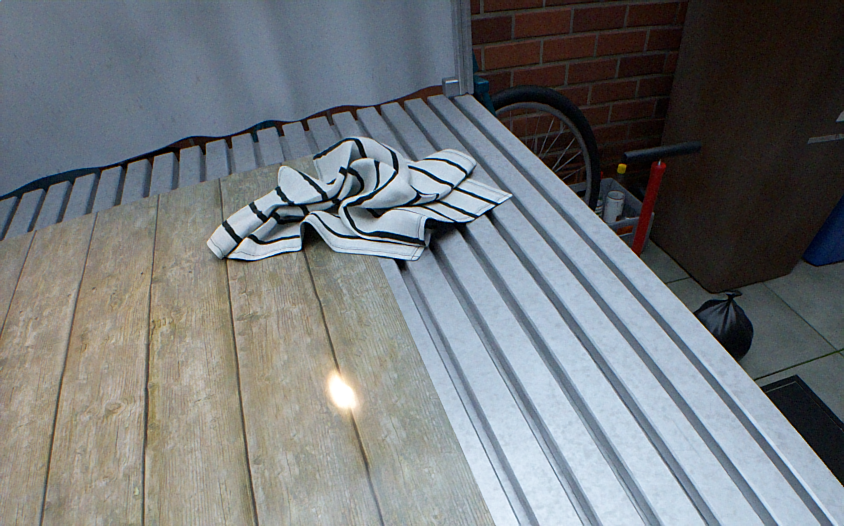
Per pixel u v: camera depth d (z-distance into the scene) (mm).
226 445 273
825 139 1221
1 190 460
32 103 420
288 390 293
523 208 406
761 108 1184
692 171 1519
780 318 1648
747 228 1447
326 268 358
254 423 281
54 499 257
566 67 1435
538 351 324
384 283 346
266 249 373
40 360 318
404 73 526
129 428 282
